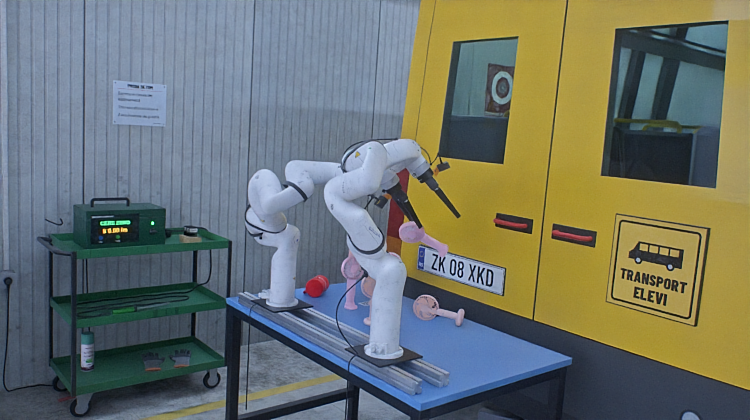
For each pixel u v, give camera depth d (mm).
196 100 3903
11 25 3246
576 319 2410
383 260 2015
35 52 3330
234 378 2769
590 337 2368
